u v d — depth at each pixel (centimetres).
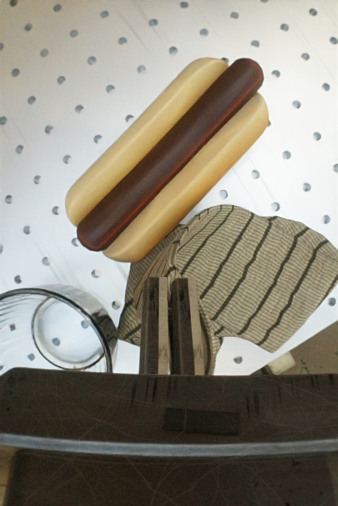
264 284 30.4
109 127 31.4
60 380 11.9
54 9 31.6
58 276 32.0
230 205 28.2
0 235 32.1
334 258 30.7
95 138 32.0
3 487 11.9
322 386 12.1
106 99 31.4
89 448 10.4
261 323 30.2
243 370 31.7
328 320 31.3
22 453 10.3
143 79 31.2
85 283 32.0
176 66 31.1
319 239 30.7
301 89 30.7
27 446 10.3
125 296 30.7
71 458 10.3
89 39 31.3
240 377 12.3
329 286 29.9
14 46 31.5
